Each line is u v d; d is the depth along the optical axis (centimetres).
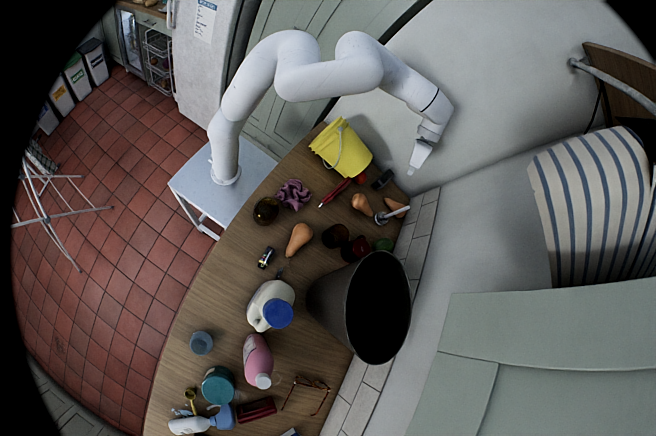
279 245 59.5
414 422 13.6
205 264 45.3
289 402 51.7
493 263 46.6
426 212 83.6
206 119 98.1
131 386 56.0
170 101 89.2
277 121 104.5
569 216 9.6
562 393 6.8
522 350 10.8
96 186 54.2
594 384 5.2
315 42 23.0
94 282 53.0
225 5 27.3
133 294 73.8
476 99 46.5
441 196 82.3
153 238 87.6
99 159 53.0
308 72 22.0
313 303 54.4
